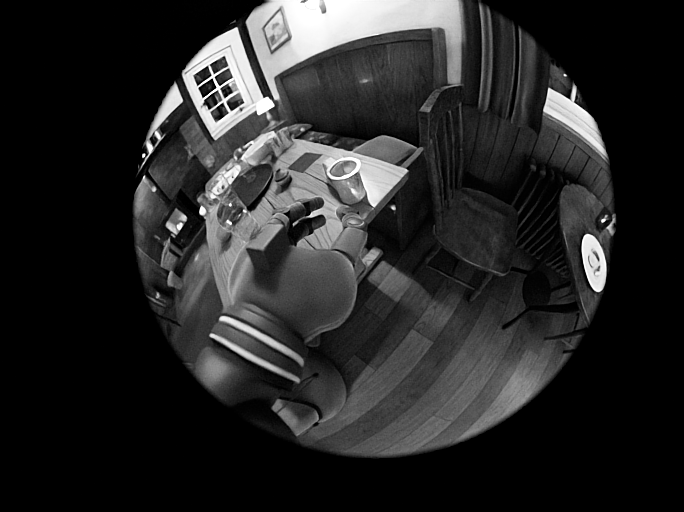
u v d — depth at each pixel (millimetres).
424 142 320
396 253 1127
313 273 98
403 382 622
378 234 1239
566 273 585
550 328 510
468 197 744
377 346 787
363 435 372
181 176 1376
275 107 1787
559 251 602
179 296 1060
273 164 700
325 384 542
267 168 675
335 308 91
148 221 882
